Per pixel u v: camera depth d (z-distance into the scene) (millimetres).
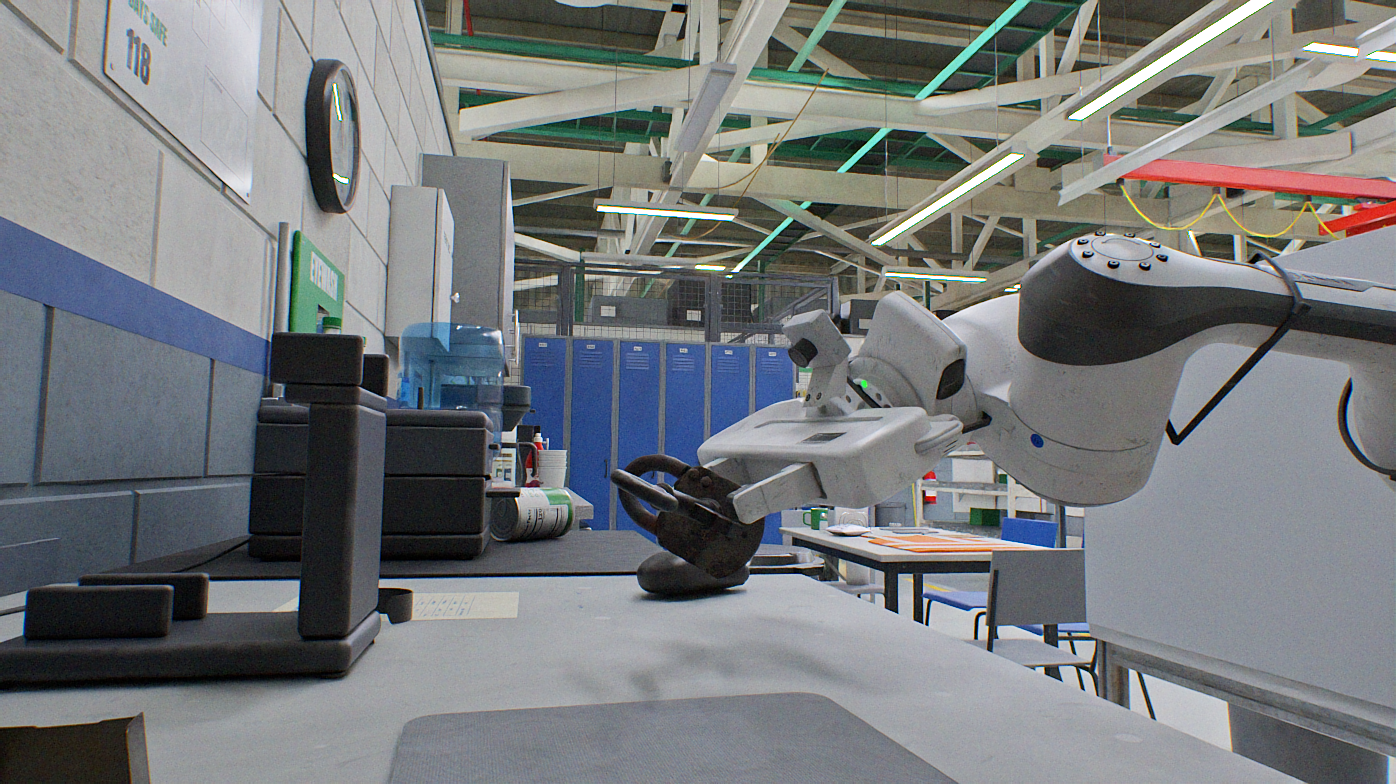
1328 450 1259
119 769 265
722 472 583
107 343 880
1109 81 4666
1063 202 7388
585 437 5413
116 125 885
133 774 251
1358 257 1223
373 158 2257
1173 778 311
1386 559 1170
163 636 439
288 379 443
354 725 360
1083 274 481
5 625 561
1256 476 1380
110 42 861
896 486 467
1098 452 518
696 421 5565
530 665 470
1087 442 516
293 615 503
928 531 3782
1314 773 2117
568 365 5429
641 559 1000
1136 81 4605
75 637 429
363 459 465
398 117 2646
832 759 314
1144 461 528
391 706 388
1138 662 1658
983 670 473
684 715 367
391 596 619
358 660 476
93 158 841
